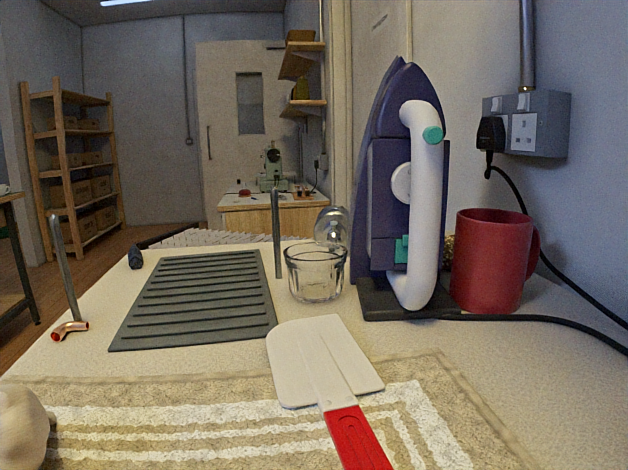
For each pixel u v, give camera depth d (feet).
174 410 0.698
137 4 11.591
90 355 0.900
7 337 5.952
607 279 1.135
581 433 0.571
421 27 2.460
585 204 1.232
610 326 0.944
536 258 1.227
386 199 1.122
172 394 0.749
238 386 0.786
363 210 1.293
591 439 0.551
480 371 0.821
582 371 0.760
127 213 15.463
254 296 1.273
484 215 1.245
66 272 0.998
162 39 13.593
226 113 10.164
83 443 0.575
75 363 0.856
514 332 0.983
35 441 0.455
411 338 0.994
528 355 0.862
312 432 0.647
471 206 2.100
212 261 1.660
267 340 0.948
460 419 0.654
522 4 1.303
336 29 5.397
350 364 0.834
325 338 0.954
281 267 1.462
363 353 0.878
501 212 1.215
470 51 1.899
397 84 1.020
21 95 9.102
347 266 1.596
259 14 13.966
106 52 13.294
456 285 1.163
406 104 0.997
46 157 10.907
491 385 0.764
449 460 0.556
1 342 5.749
